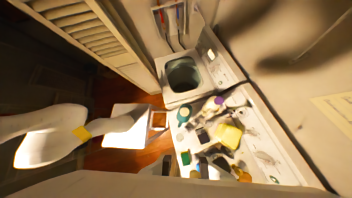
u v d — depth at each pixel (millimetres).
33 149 217
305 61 286
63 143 257
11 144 849
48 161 234
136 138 557
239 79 439
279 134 337
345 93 234
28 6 332
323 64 254
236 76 447
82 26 433
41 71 1191
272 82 401
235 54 563
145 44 712
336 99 250
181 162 475
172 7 525
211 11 608
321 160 320
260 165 417
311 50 268
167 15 557
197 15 608
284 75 350
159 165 74
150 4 488
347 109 238
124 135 570
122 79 1860
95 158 1341
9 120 186
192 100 607
